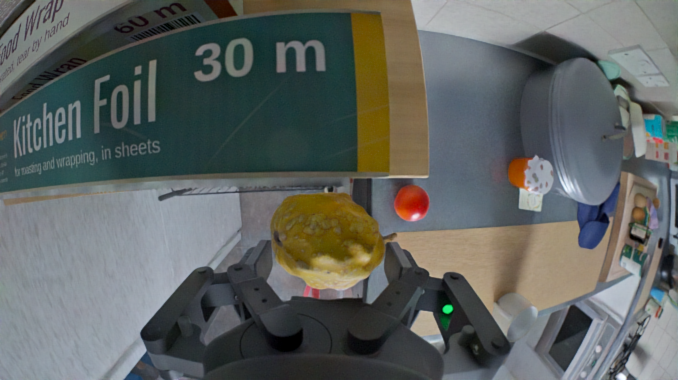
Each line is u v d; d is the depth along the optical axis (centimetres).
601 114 16.7
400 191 36.6
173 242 69.5
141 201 55.4
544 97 24.8
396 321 7.8
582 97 17.9
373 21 6.9
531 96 28.2
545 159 28.3
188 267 77.5
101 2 7.6
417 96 12.6
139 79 8.4
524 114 30.7
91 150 9.4
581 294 36.7
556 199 33.9
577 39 15.4
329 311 9.5
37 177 10.3
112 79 8.5
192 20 11.3
